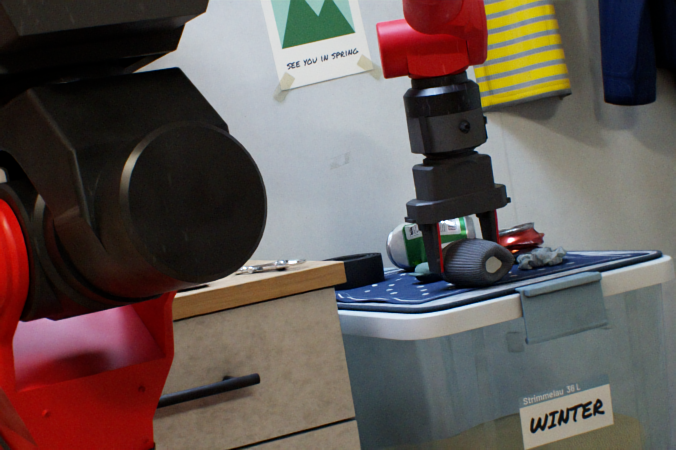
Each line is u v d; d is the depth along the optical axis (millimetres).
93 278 1175
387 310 1804
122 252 1106
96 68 1250
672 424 2555
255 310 1743
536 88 2357
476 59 1827
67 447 1326
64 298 1221
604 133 2504
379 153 2321
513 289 1788
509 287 1804
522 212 2431
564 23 2474
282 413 1755
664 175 2557
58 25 1149
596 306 1816
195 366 1710
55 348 1338
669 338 2555
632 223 2526
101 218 1114
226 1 2216
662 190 2554
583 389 1838
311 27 2274
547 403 1816
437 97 1811
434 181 1831
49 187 1163
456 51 1815
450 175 1839
